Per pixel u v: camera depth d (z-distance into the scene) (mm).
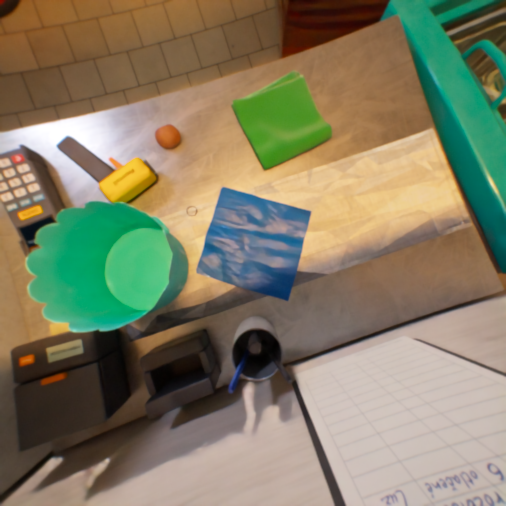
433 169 442
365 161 441
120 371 386
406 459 186
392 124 449
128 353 407
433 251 431
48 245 312
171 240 325
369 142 445
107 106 1360
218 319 414
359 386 286
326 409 265
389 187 438
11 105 1348
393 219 433
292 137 423
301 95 436
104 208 323
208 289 414
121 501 254
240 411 329
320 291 421
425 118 451
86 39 1387
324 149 443
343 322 418
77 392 338
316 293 421
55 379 333
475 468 170
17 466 360
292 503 187
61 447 394
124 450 340
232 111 445
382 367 310
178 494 233
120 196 396
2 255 424
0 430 352
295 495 191
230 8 1419
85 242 362
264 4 1425
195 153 438
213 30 1408
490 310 390
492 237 450
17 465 360
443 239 433
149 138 438
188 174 434
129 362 406
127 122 440
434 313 440
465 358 282
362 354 362
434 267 428
